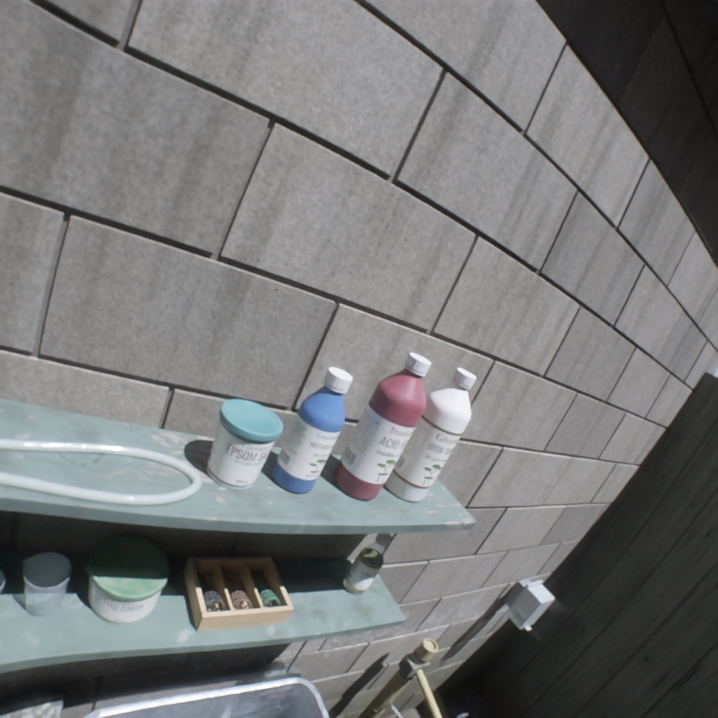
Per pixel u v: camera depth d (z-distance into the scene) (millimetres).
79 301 482
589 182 767
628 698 1452
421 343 753
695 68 761
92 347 514
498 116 617
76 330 495
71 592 554
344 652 1179
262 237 555
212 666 936
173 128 444
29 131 379
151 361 559
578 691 1605
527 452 1079
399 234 641
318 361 677
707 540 1383
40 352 484
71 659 481
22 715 656
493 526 1199
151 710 783
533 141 670
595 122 708
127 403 569
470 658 1772
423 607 1249
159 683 879
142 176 454
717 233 1095
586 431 1200
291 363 658
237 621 630
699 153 895
